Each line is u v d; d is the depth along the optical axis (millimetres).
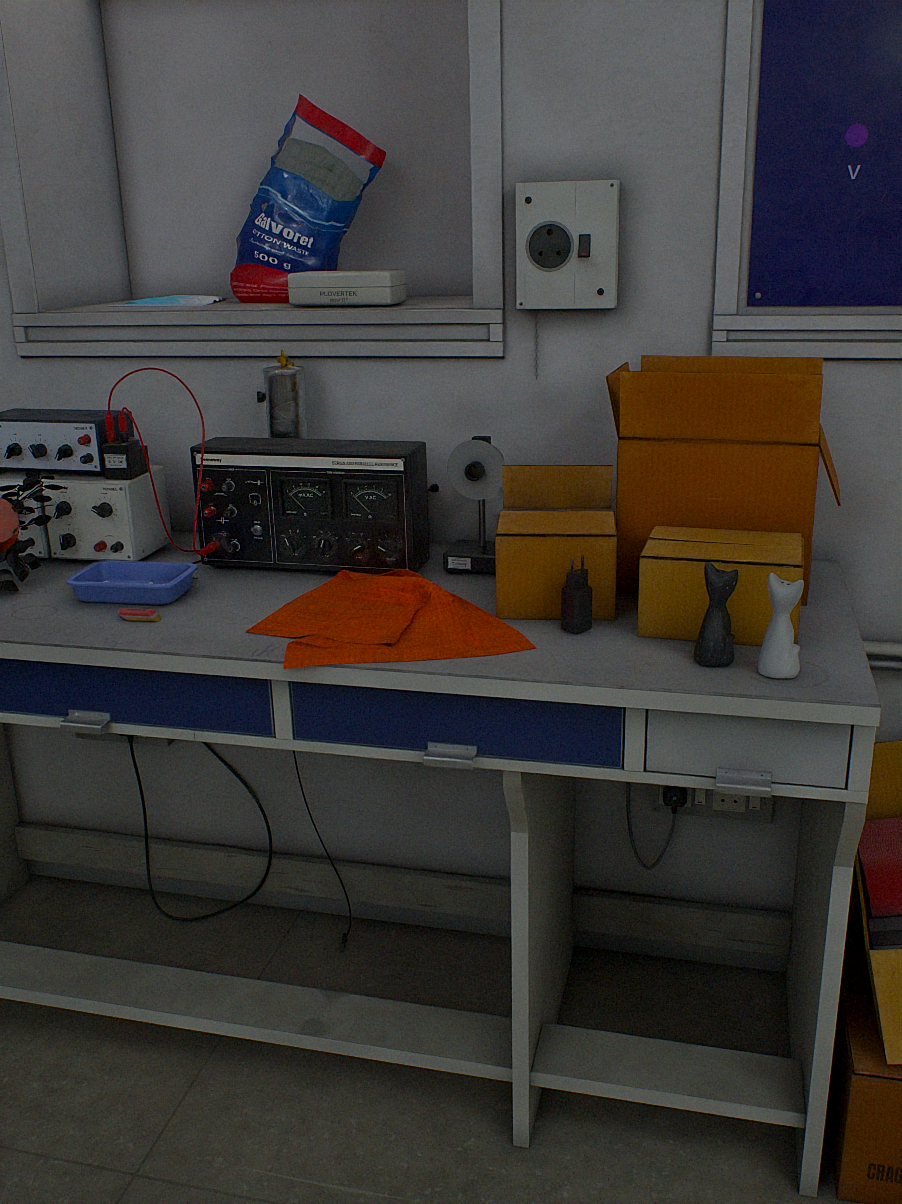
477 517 1713
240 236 1827
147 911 2046
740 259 1503
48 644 1344
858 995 1466
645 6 1433
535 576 1362
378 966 1878
